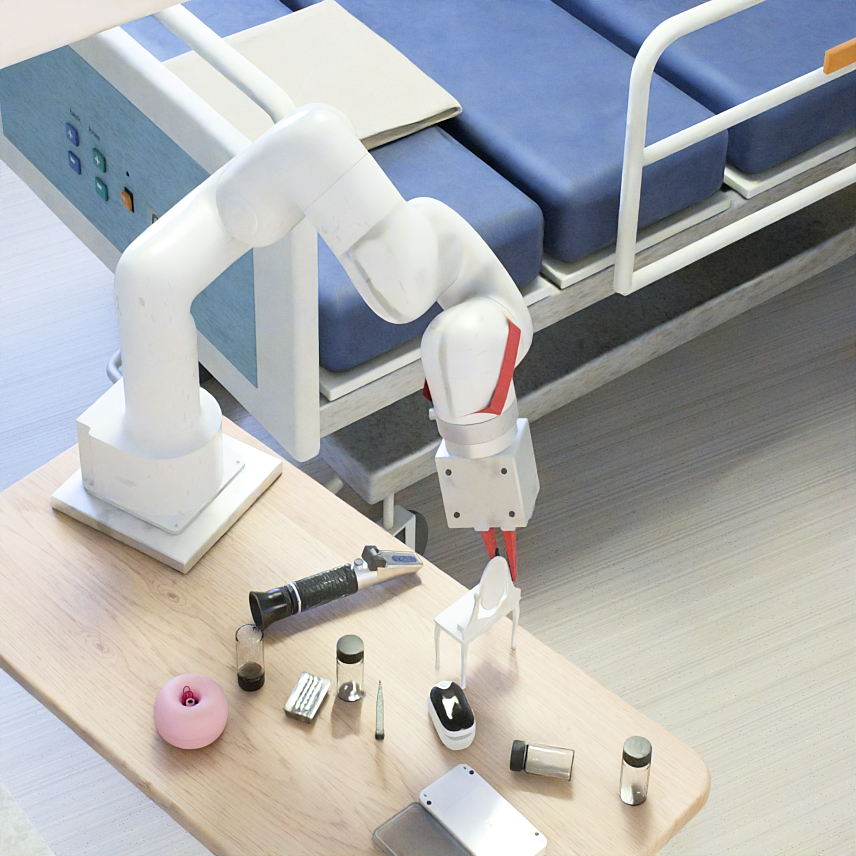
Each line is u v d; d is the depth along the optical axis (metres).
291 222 2.010
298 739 2.072
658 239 3.243
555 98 3.262
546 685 2.128
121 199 3.108
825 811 3.140
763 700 3.300
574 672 2.142
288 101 2.652
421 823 1.997
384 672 2.138
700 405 3.822
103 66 3.007
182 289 2.152
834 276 4.114
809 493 3.653
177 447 2.243
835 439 3.759
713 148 3.222
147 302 2.138
